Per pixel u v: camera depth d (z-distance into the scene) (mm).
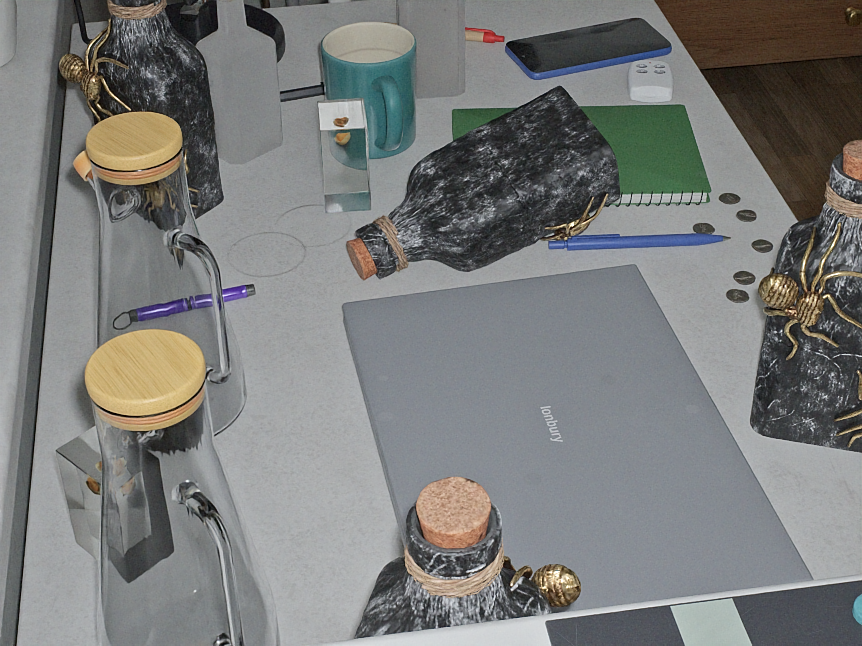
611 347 1024
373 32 1282
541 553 868
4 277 952
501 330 1041
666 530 882
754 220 1190
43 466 969
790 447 973
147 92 1124
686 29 2643
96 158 868
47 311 1108
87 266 1154
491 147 1121
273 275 1140
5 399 854
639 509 896
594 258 1151
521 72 1401
